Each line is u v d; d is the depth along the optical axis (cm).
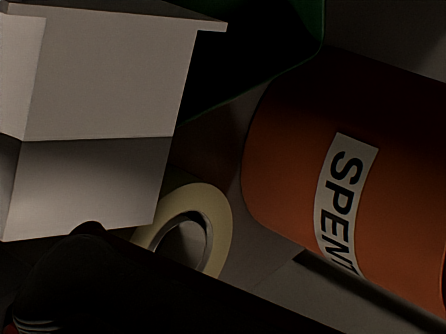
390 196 31.8
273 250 40.4
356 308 98.4
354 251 33.7
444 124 31.9
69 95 16.3
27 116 15.9
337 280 98.9
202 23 18.0
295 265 103.4
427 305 32.5
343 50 37.8
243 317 6.8
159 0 19.7
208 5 32.1
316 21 33.5
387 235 32.0
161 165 18.5
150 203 18.7
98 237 8.8
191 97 31.2
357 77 35.1
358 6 38.9
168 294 7.5
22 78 15.9
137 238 31.1
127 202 18.2
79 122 16.7
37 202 16.6
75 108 16.5
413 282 32.0
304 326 6.4
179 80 18.1
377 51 40.9
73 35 16.0
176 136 33.8
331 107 34.4
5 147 16.2
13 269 27.6
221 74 32.6
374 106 33.6
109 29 16.5
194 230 33.9
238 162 36.7
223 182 36.5
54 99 16.1
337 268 98.2
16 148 16.1
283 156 35.0
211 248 34.1
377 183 32.2
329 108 34.4
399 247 31.8
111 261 8.3
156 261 8.1
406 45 42.4
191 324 7.0
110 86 16.9
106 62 16.7
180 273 7.8
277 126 35.4
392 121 32.8
